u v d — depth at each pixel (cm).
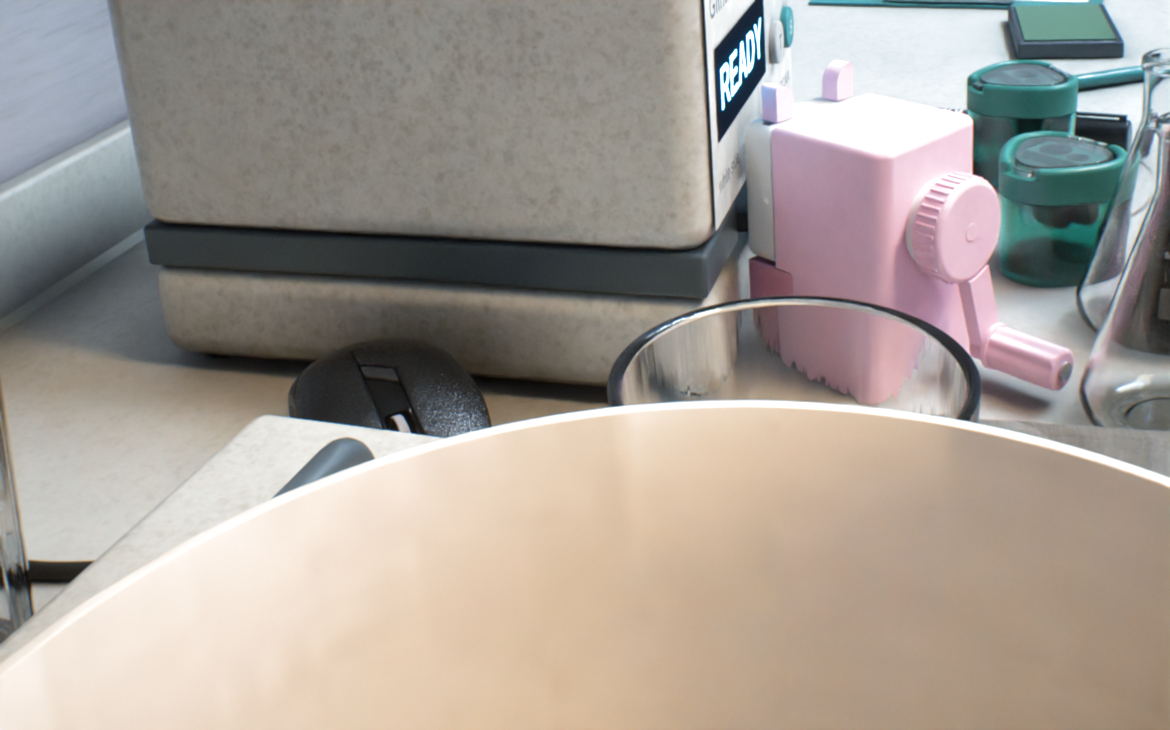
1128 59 94.3
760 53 59.0
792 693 23.2
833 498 22.2
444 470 21.7
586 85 50.5
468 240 54.6
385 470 21.3
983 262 52.4
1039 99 71.2
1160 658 19.8
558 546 22.6
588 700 23.3
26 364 62.1
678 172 50.6
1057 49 95.3
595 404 54.9
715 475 22.5
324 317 57.3
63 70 71.8
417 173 53.8
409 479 21.5
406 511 21.6
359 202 55.0
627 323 53.2
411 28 51.8
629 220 51.7
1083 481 20.1
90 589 37.0
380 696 22.0
